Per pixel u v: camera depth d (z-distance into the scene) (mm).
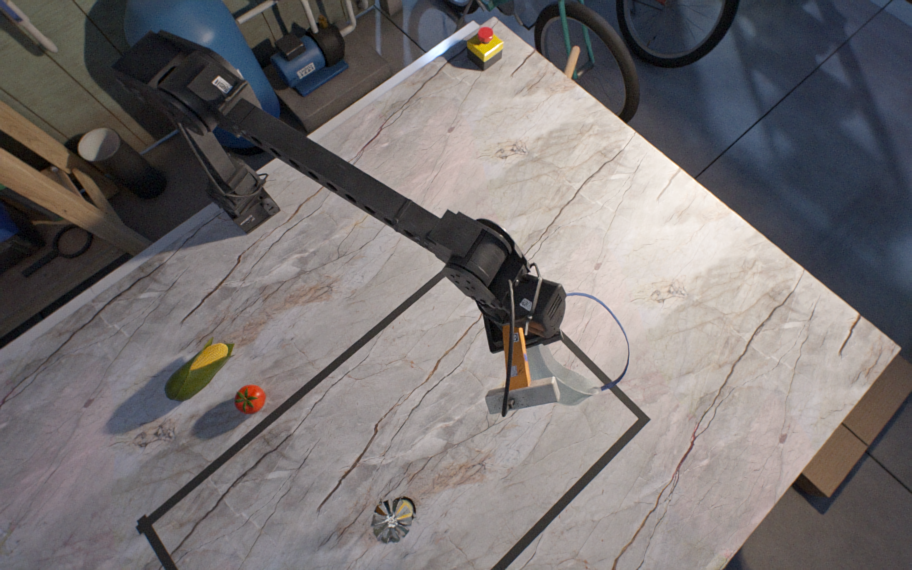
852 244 2017
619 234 1029
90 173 1955
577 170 1083
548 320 518
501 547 830
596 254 1014
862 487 1702
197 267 1007
